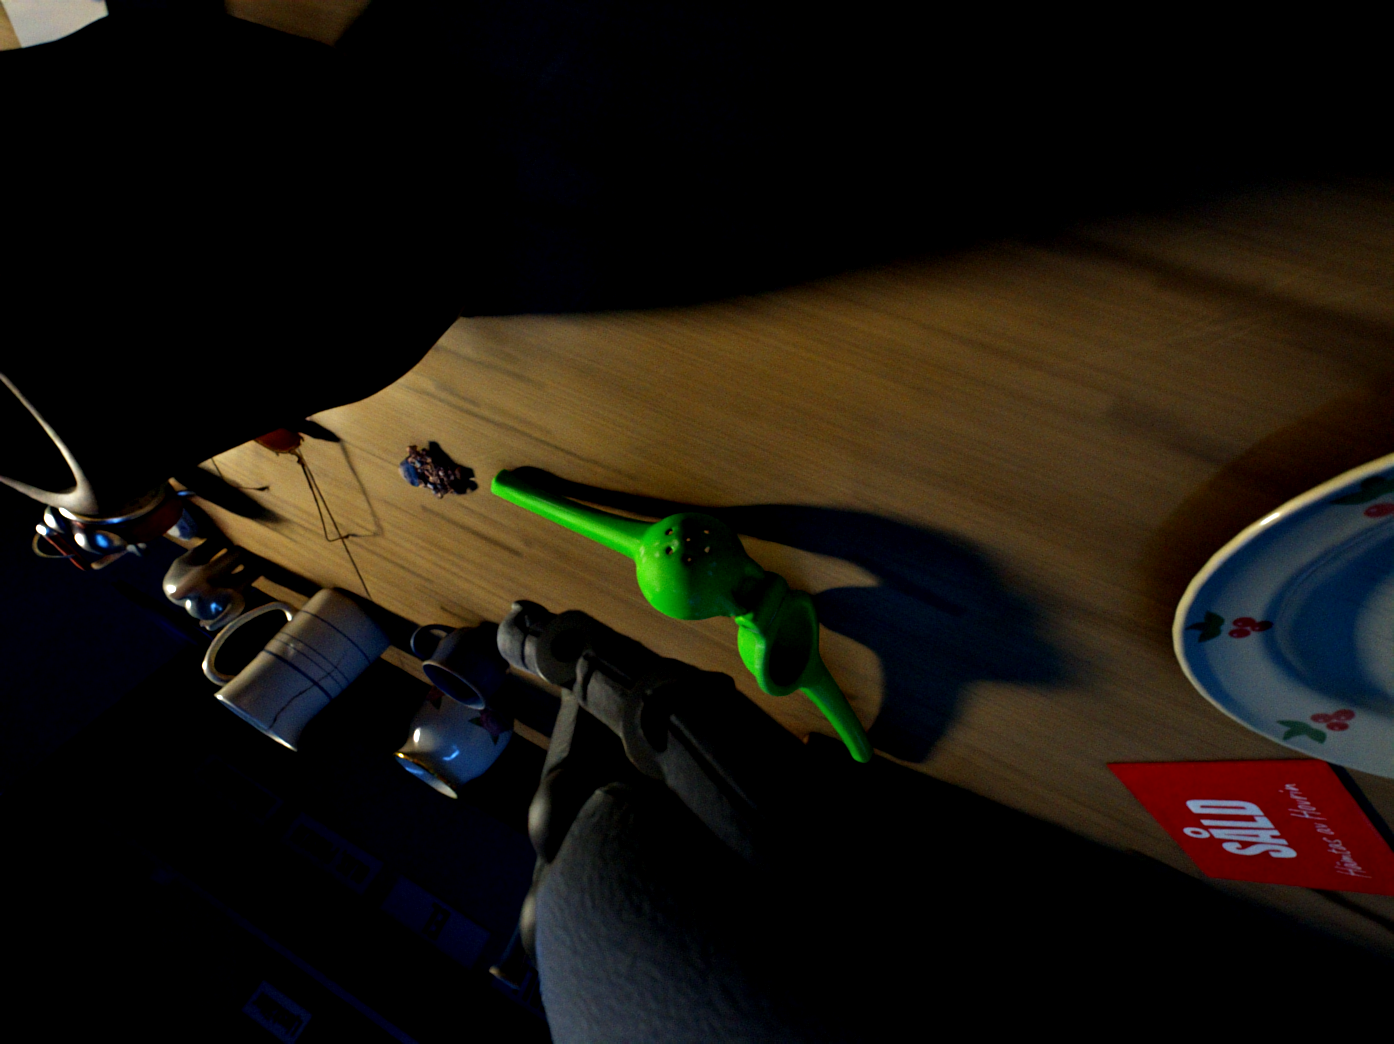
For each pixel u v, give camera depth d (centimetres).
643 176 19.1
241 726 213.4
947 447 20.9
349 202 15.6
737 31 15.4
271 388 17.2
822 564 28.0
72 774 194.2
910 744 35.6
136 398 13.7
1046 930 32.7
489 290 25.5
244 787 199.1
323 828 194.2
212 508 67.4
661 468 28.4
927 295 17.7
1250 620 18.5
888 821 8.0
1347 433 15.5
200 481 62.4
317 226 16.0
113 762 198.6
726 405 24.0
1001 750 31.9
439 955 175.8
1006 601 24.5
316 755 210.4
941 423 20.4
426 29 18.9
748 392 23.1
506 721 62.6
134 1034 154.3
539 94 18.8
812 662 30.1
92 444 13.3
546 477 33.3
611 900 8.0
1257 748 24.0
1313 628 18.8
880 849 7.4
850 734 33.5
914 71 14.4
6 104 12.0
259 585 83.5
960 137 14.8
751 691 39.9
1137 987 31.3
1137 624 22.5
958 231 16.2
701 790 8.6
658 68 16.8
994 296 16.9
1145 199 14.1
